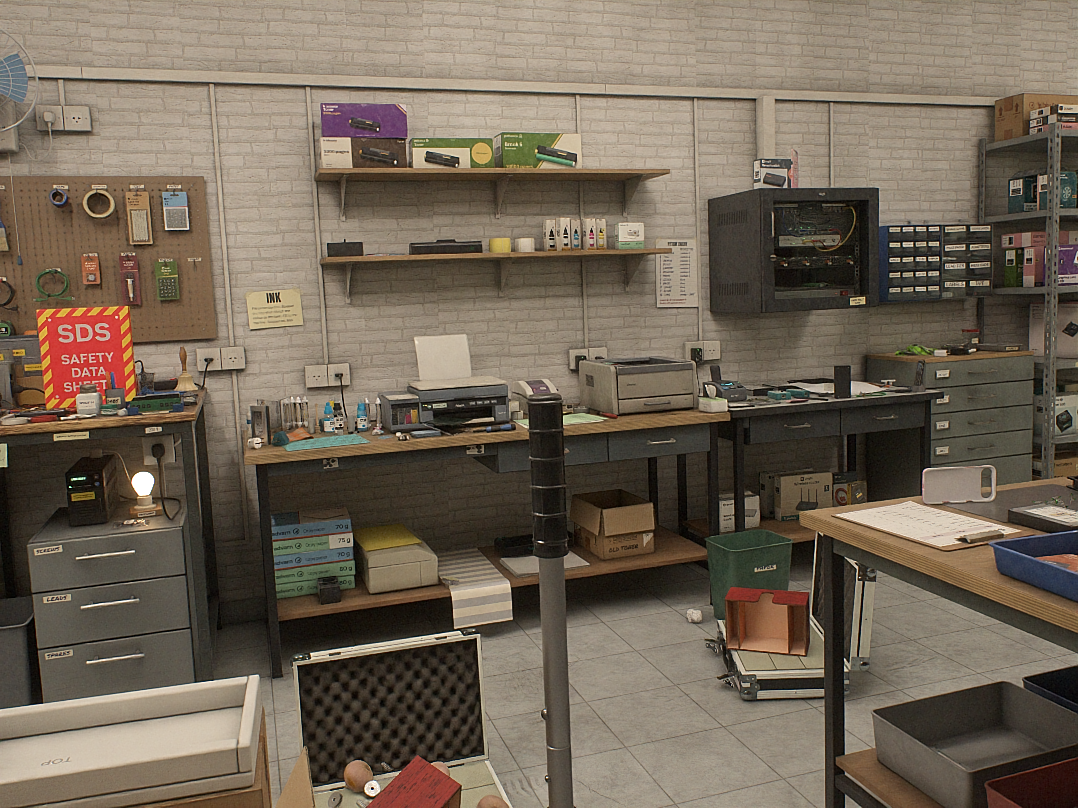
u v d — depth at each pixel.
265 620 3.600
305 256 3.547
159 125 3.344
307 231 3.541
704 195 4.059
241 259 3.474
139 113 3.319
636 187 3.809
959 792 1.745
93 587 2.616
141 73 3.290
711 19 3.992
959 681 2.804
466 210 3.729
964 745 2.022
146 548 2.650
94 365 2.883
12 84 2.966
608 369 3.473
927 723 2.029
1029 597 1.417
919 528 1.808
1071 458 4.357
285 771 2.432
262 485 2.969
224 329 3.478
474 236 3.749
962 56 4.423
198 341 3.453
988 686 2.083
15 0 3.166
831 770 2.016
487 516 3.877
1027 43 4.537
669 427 3.413
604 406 3.539
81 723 1.515
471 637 2.261
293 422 3.525
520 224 3.806
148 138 3.336
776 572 3.324
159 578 2.672
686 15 3.953
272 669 3.034
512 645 3.239
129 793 1.316
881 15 4.260
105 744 1.461
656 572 4.003
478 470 3.846
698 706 2.709
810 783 2.268
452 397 3.306
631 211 3.956
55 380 2.853
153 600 2.670
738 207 3.816
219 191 3.419
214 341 3.471
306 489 3.630
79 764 1.311
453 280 3.739
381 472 3.718
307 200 3.530
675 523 4.163
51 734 1.504
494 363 3.825
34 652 2.665
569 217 3.870
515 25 3.723
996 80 4.499
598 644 3.216
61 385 2.859
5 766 1.403
